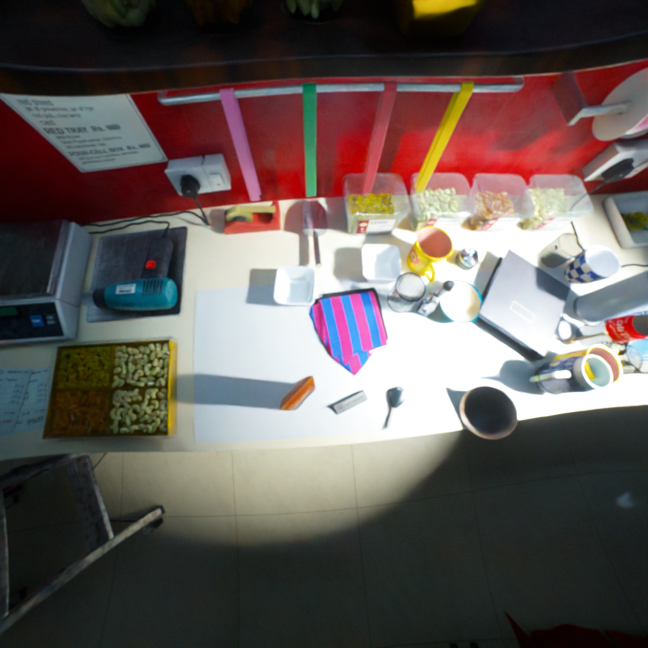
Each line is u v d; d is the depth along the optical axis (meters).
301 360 0.667
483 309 0.659
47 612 1.206
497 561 1.268
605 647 1.131
